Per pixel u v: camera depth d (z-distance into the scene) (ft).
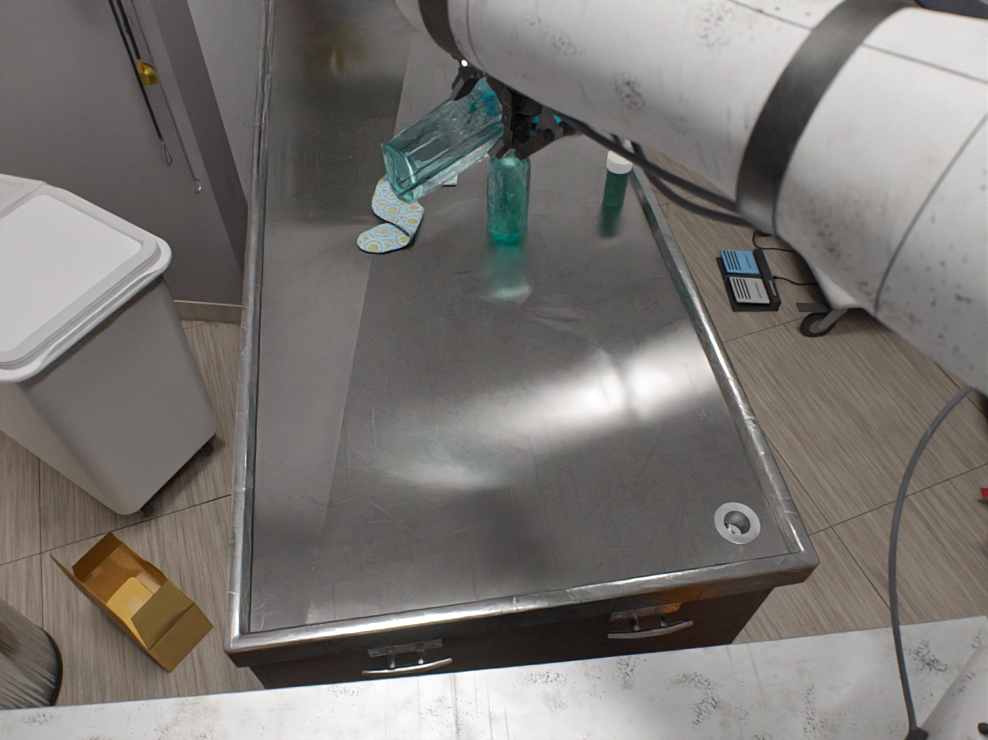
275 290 3.604
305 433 3.103
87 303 4.335
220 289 7.007
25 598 5.639
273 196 4.035
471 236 3.834
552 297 3.573
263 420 3.144
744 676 2.426
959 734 1.635
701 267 7.838
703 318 3.427
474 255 3.749
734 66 0.982
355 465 3.009
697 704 2.373
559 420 3.144
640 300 3.564
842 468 6.349
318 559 2.761
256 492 2.936
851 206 0.890
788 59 0.936
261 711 2.360
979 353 0.842
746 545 2.801
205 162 5.904
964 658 2.453
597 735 2.318
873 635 2.504
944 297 0.837
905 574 5.761
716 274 7.775
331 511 2.882
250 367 3.256
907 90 0.838
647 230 3.869
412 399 3.209
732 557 2.769
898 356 7.104
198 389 5.685
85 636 5.466
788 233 1.018
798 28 0.943
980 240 0.785
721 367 3.257
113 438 5.094
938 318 0.860
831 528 6.006
